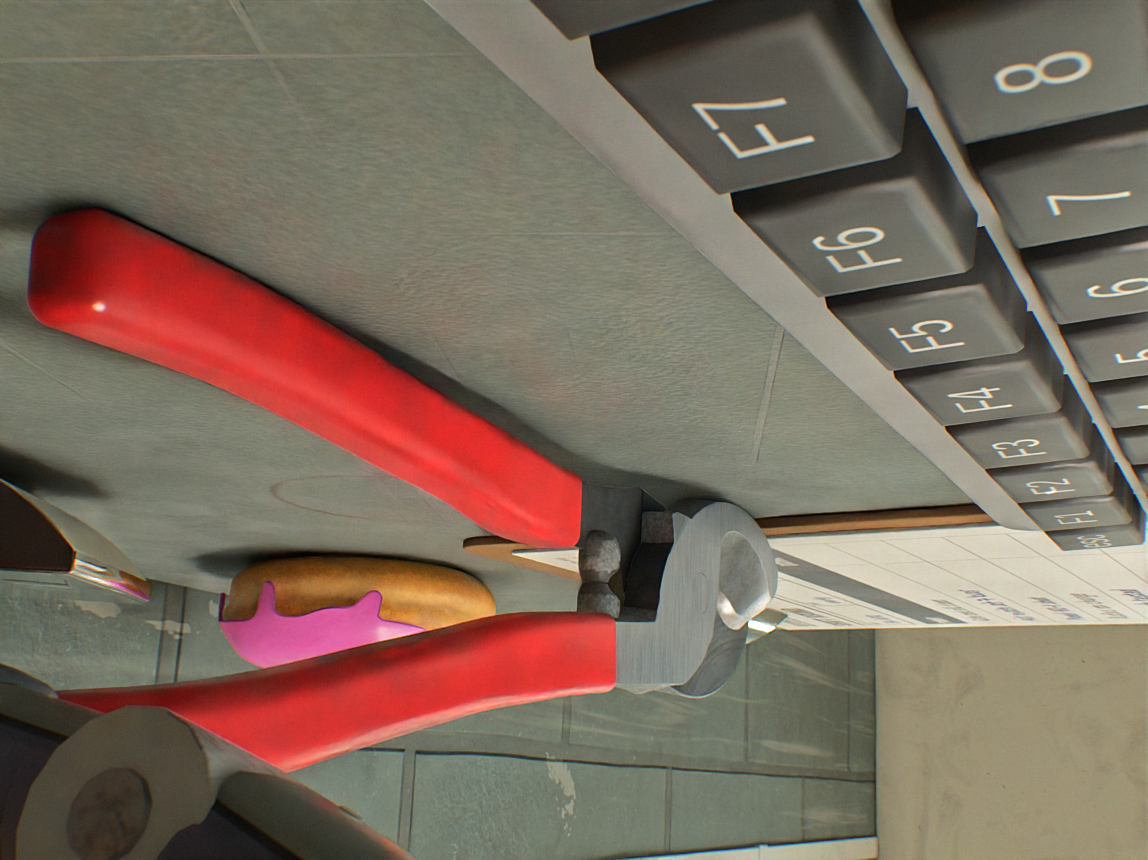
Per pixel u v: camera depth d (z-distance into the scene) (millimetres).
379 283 204
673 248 185
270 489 364
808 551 393
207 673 597
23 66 144
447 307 213
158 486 368
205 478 354
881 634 1786
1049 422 171
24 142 162
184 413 288
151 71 144
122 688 183
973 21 84
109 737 101
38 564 321
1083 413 183
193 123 155
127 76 145
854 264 121
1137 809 1610
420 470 240
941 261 120
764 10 85
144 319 182
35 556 321
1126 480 225
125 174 170
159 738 99
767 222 112
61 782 101
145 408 285
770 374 240
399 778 733
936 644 1753
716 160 102
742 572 358
